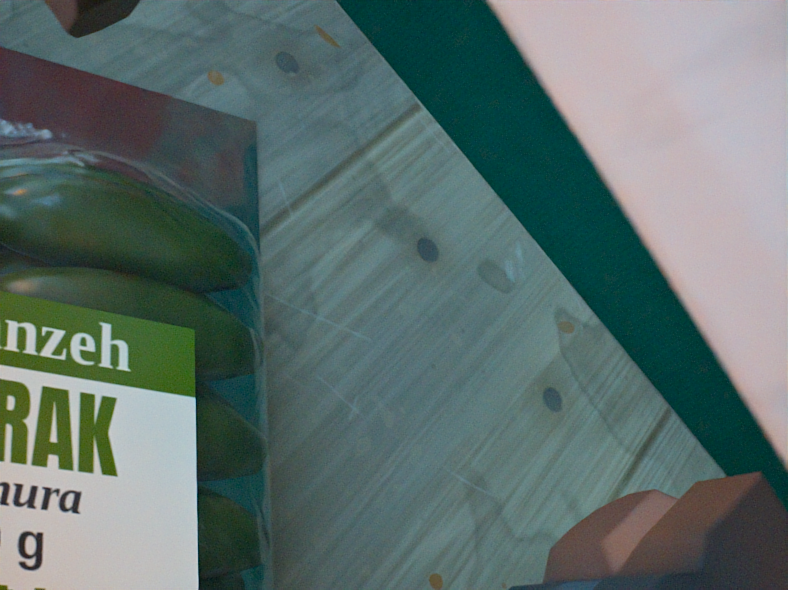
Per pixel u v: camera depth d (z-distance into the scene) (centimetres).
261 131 33.1
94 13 8.2
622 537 9.0
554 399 35.4
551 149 65.7
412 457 31.6
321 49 35.7
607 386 36.9
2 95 28.7
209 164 31.5
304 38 35.5
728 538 8.1
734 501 8.2
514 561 32.1
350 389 31.3
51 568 21.5
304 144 33.8
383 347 32.5
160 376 24.3
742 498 8.3
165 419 24.0
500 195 68.8
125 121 30.5
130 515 22.8
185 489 23.7
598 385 36.7
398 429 31.7
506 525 32.5
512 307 35.9
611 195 65.9
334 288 32.3
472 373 34.0
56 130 29.2
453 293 34.8
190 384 24.7
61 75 29.9
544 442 34.5
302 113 34.2
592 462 35.3
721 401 71.1
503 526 32.4
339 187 33.9
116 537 22.5
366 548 29.6
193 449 24.1
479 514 32.1
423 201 35.6
